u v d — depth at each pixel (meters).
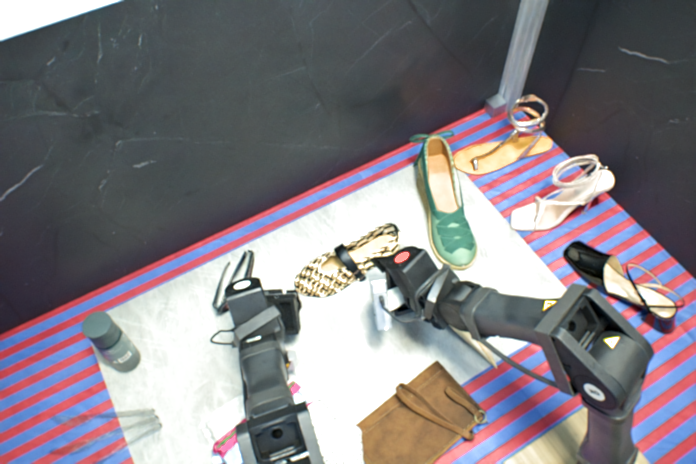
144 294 1.224
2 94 0.825
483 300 0.869
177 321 1.190
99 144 0.971
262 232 1.309
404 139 1.427
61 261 1.118
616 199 1.343
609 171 1.324
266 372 0.823
